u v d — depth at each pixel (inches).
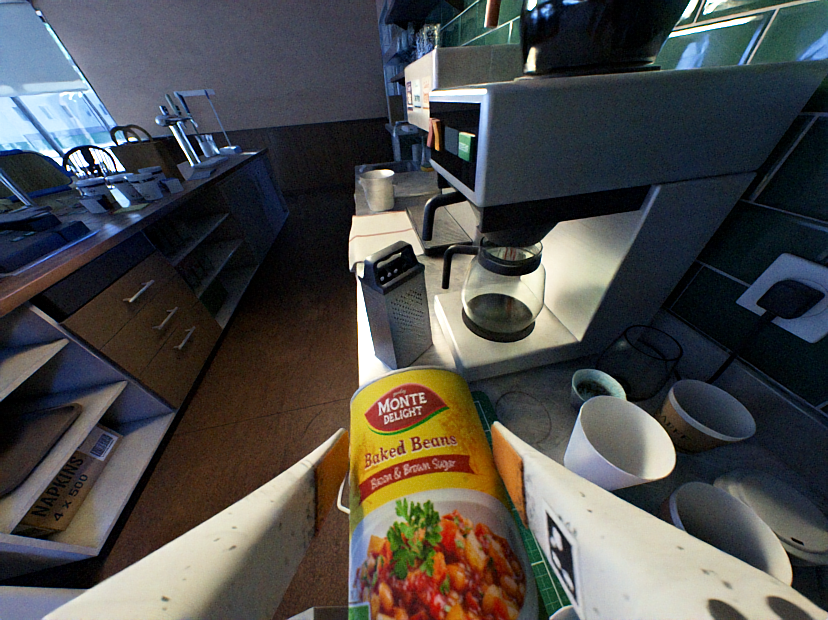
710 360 16.24
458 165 11.26
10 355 34.89
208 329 64.29
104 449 44.75
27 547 30.00
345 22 136.45
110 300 42.79
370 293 17.67
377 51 145.90
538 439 15.40
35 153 71.88
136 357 45.40
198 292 65.31
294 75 145.11
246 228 91.00
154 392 47.85
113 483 42.24
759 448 14.31
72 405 39.26
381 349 19.52
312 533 3.33
